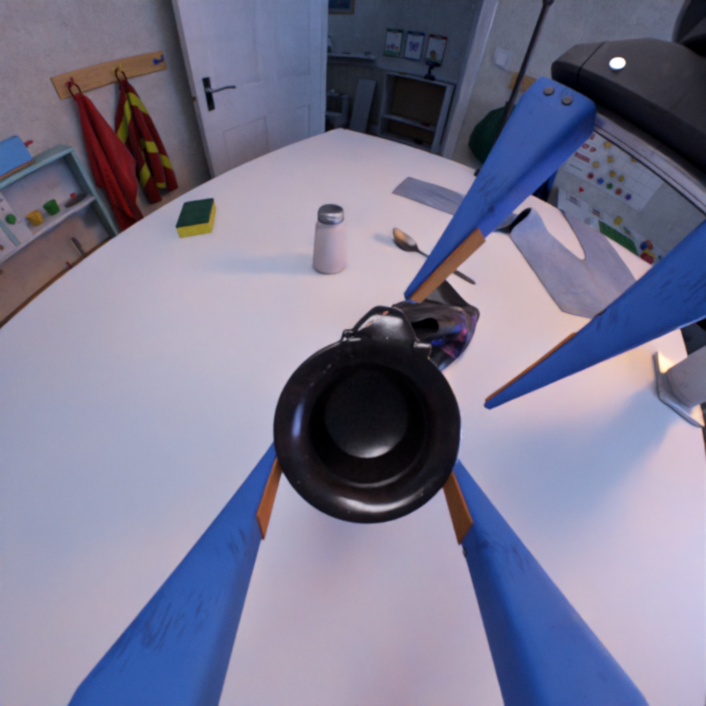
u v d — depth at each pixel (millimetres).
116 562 217
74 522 229
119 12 549
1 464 244
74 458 268
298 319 404
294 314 408
